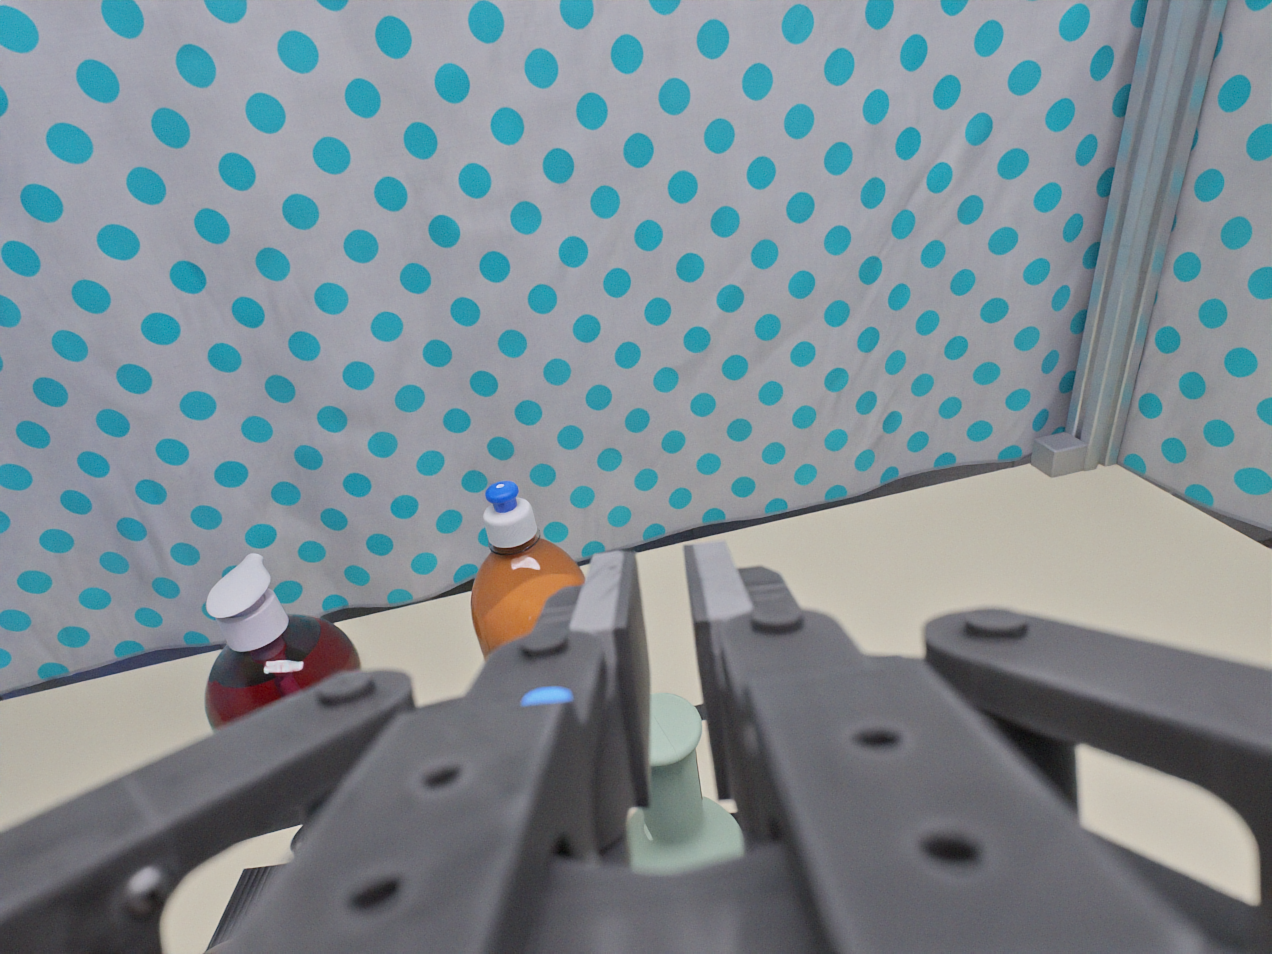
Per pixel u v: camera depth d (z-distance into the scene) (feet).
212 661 2.467
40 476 2.207
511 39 1.861
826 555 2.469
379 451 2.304
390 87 1.891
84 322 1.981
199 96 1.798
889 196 2.257
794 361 2.448
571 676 0.211
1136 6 2.138
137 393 2.087
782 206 2.197
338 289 2.063
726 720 0.230
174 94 1.795
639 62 1.964
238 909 1.650
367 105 1.912
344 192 1.981
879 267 2.356
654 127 2.047
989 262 2.445
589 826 0.173
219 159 1.867
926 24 2.057
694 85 2.006
